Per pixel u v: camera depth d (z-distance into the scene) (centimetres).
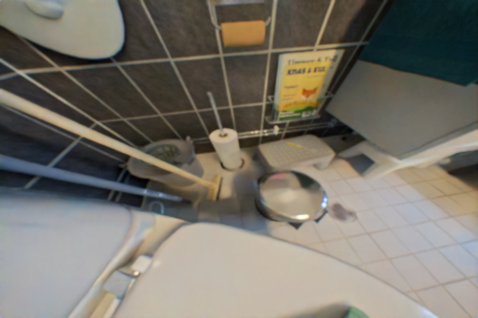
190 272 15.1
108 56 31.7
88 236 14.2
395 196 59.6
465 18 21.2
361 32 37.6
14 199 11.2
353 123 51.5
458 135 28.5
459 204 56.0
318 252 16.5
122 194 53.4
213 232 18.2
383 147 43.3
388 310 12.6
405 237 48.6
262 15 31.2
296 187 36.5
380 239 48.6
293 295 13.5
